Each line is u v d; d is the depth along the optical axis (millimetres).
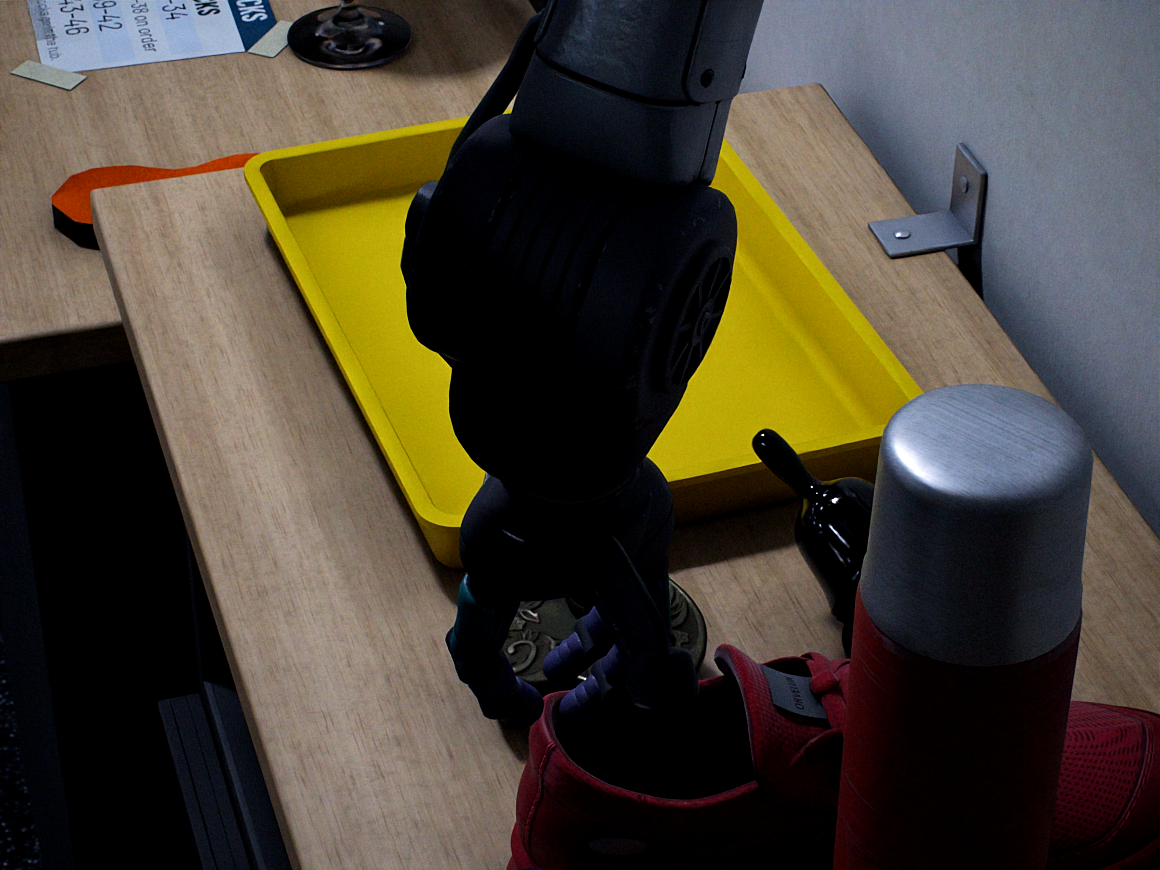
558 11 639
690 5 628
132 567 1617
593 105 638
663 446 1242
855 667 876
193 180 1424
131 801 1720
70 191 1591
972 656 837
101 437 1559
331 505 1213
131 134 1666
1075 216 1271
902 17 1430
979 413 837
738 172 1368
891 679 855
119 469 1575
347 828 1057
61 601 1620
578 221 643
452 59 1742
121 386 1543
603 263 639
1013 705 849
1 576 2102
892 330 1323
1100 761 1019
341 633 1146
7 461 1679
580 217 643
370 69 1731
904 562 832
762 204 1345
